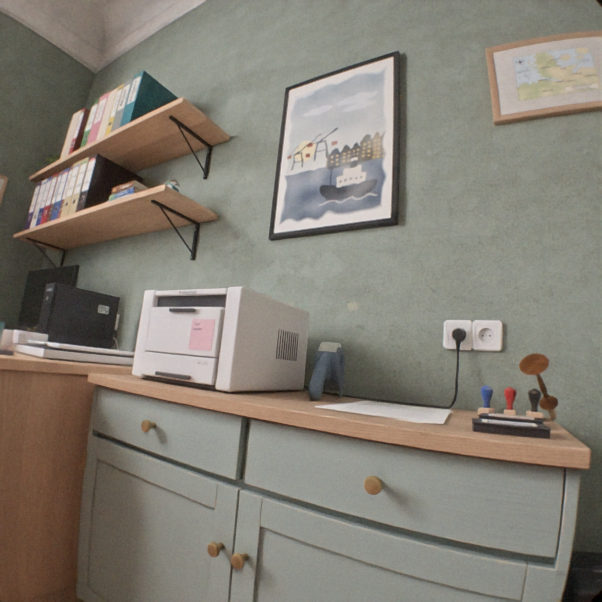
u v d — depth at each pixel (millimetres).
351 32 1426
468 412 850
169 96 1825
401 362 1060
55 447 923
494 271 980
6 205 2226
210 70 1879
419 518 504
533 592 405
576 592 490
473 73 1120
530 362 724
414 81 1228
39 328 1412
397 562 504
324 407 693
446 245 1063
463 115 1112
